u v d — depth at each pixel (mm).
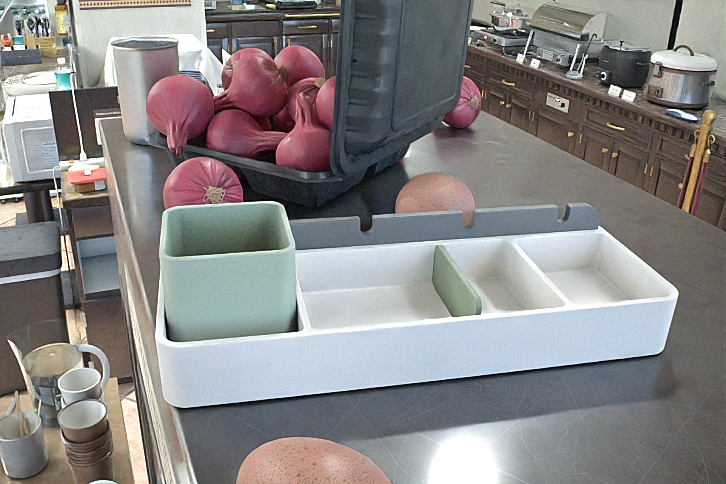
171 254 431
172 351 372
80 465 1159
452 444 371
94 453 1155
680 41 4562
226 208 442
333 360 395
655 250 593
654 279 459
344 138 582
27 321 2682
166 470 517
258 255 382
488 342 414
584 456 365
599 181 742
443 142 848
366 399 403
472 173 752
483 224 500
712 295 525
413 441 372
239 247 455
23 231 2738
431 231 494
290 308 404
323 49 6553
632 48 4389
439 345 407
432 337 403
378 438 374
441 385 417
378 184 714
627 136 4262
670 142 3960
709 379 428
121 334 2738
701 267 566
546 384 420
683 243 607
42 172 2922
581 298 491
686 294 525
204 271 379
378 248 485
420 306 475
